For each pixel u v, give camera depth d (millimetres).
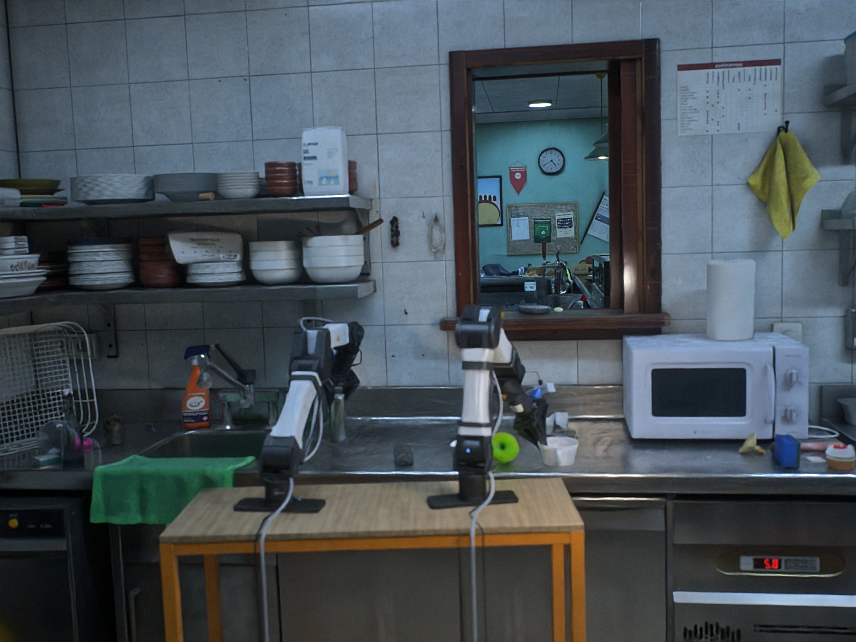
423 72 2613
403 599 2180
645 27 2512
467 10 2575
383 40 2619
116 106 2756
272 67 2674
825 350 2540
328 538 1743
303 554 2204
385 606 2189
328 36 2640
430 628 2178
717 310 2365
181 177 2497
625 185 2579
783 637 2059
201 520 1835
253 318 2770
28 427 2806
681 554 2093
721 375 2266
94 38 2742
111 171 2782
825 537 2020
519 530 1735
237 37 2679
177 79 2719
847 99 2337
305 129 2397
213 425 2759
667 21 2502
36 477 2263
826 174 2487
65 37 2755
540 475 2079
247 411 2631
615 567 2097
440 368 2704
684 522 2062
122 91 2748
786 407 2241
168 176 2508
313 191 2408
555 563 2054
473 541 1704
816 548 2048
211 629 2081
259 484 2180
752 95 2491
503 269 7175
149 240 2609
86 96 2766
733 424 2267
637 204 2579
